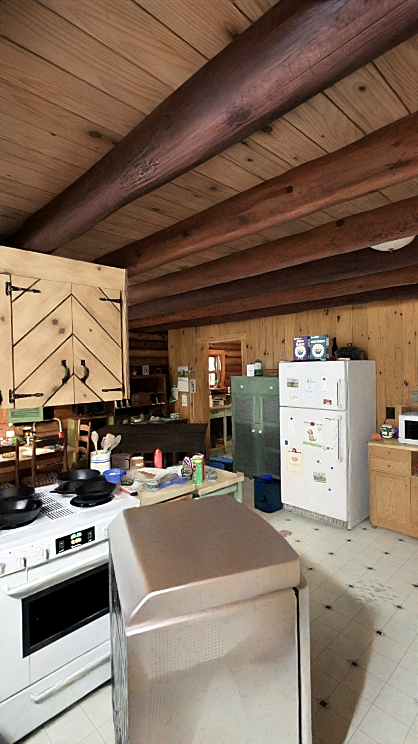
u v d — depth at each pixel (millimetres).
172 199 1698
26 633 1628
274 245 2241
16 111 1106
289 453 4014
